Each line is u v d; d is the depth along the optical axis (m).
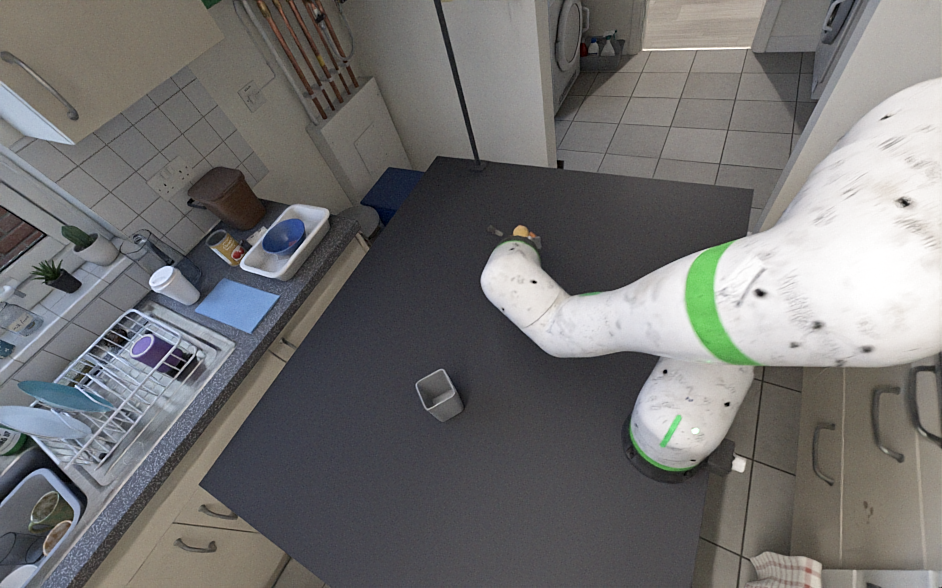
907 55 1.075
